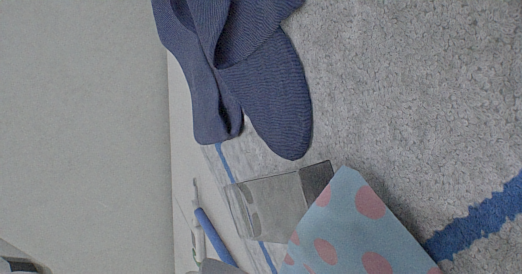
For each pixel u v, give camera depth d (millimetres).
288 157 298
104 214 647
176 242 719
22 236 605
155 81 540
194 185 515
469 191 180
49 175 560
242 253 453
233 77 336
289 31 265
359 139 233
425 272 204
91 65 490
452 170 185
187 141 521
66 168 564
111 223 665
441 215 196
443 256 202
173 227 709
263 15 271
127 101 540
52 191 578
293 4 243
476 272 187
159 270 798
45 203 586
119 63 503
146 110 561
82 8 447
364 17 207
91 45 475
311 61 253
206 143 407
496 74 157
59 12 439
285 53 267
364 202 216
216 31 296
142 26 487
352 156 242
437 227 200
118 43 487
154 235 728
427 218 204
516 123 155
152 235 726
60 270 683
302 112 267
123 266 745
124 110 547
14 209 570
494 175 168
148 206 677
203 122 395
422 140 195
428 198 201
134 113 556
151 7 478
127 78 520
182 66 453
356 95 226
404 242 207
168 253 777
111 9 460
